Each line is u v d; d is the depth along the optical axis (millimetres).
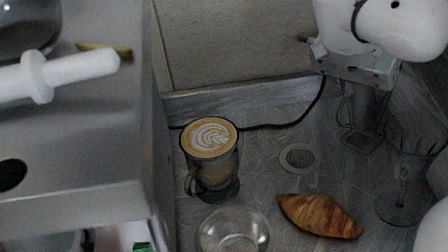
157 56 857
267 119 908
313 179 798
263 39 855
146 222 593
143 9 516
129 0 611
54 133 454
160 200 606
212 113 928
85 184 406
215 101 908
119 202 360
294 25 842
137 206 365
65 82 466
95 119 462
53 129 458
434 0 463
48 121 467
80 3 619
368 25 494
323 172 806
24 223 365
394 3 470
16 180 460
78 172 416
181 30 826
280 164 826
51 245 460
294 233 730
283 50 875
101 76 507
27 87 450
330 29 548
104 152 430
